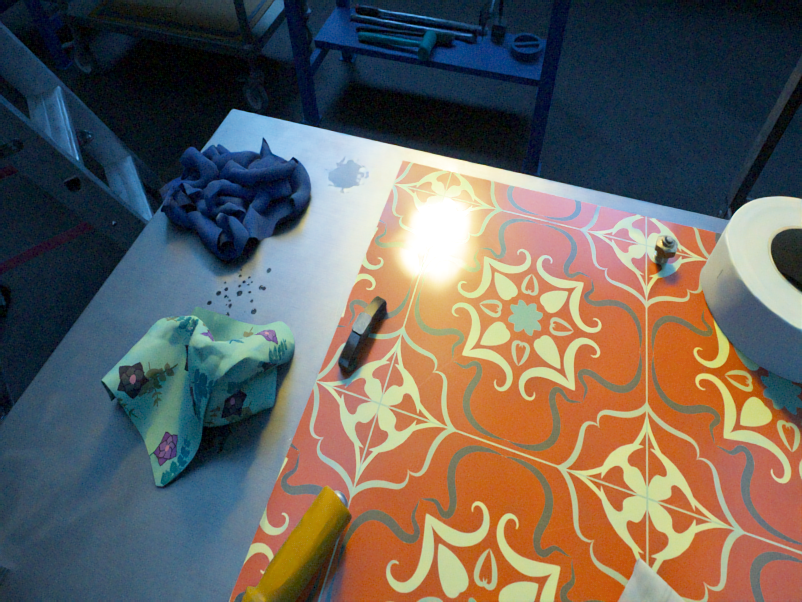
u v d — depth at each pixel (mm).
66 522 402
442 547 381
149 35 2087
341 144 654
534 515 392
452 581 369
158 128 2157
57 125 1269
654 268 523
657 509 392
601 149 1987
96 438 440
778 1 2580
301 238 564
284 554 349
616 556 374
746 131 2019
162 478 416
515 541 382
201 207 567
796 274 502
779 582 361
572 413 438
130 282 537
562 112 2127
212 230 546
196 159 593
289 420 444
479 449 423
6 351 1553
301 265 542
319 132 669
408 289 518
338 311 507
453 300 508
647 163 1933
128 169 1550
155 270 545
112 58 2485
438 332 488
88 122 1466
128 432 443
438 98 2211
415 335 487
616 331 482
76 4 2212
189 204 582
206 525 397
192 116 2197
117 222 1282
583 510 393
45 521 403
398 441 429
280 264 544
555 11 1516
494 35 2015
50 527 400
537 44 1954
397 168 624
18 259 1217
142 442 437
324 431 436
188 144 2090
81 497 412
